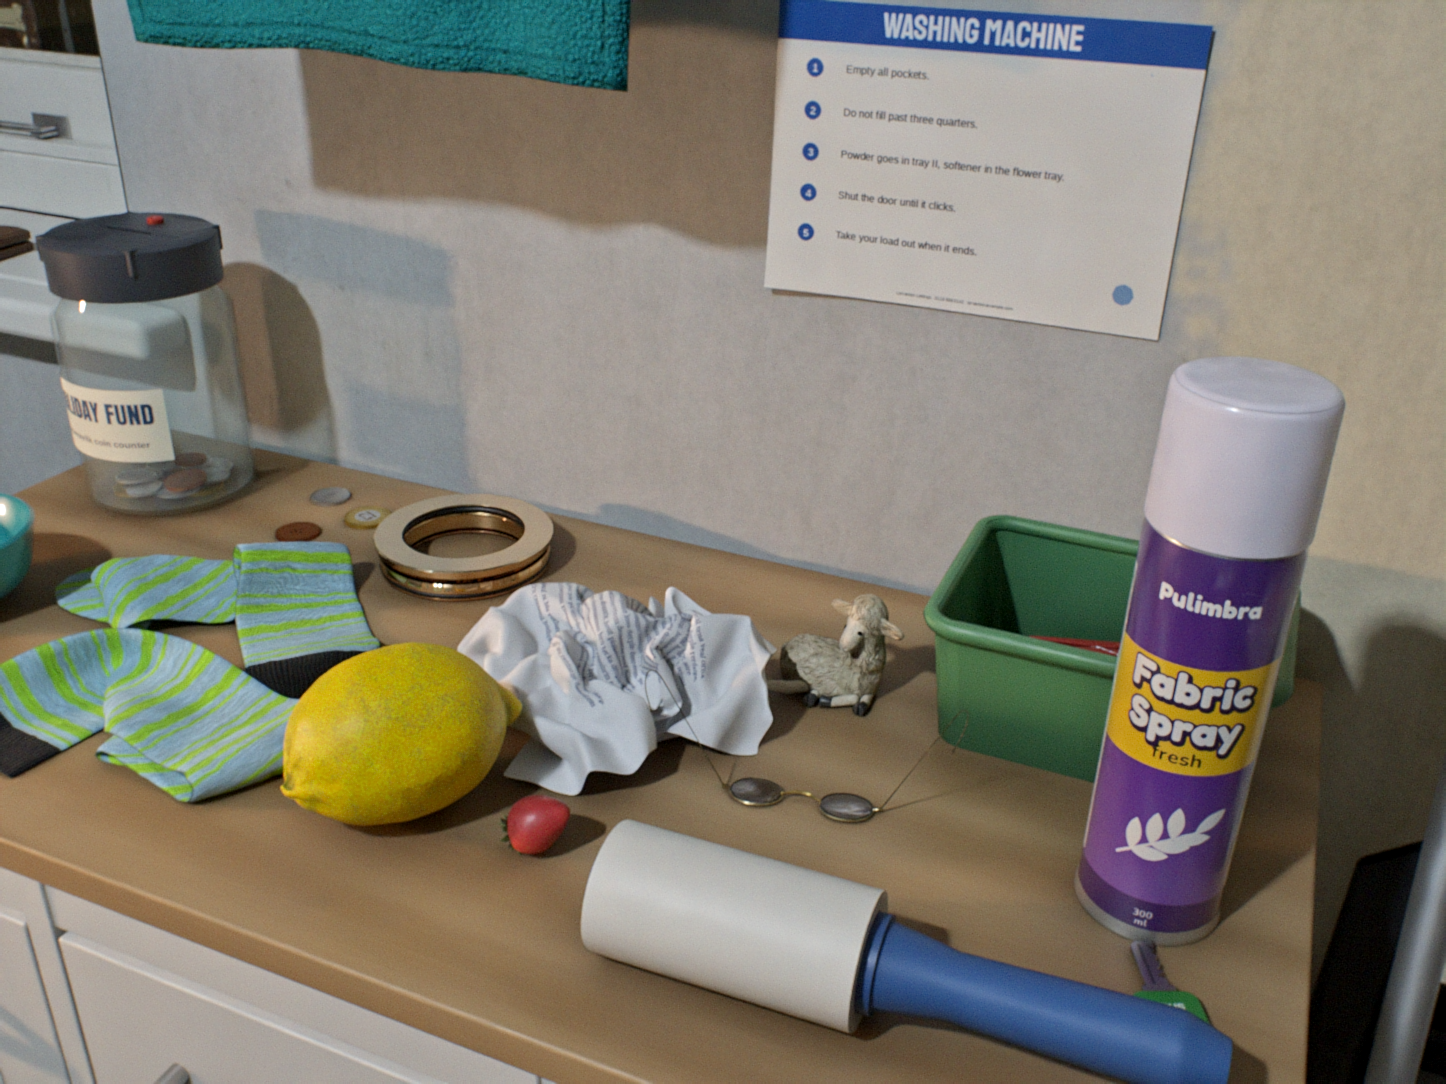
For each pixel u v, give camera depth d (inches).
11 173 44.90
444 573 28.43
